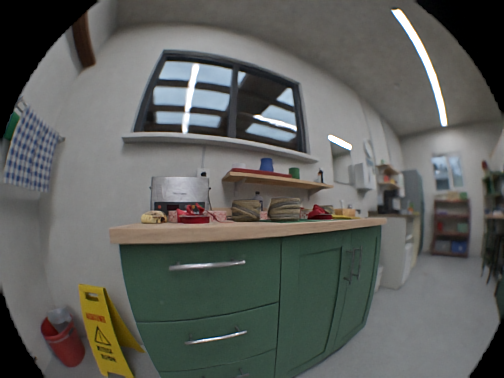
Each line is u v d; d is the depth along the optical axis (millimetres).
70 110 439
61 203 509
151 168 812
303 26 892
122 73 611
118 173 717
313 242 553
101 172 661
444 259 1661
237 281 431
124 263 301
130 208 762
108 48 439
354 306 739
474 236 1150
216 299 404
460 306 475
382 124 2325
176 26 708
